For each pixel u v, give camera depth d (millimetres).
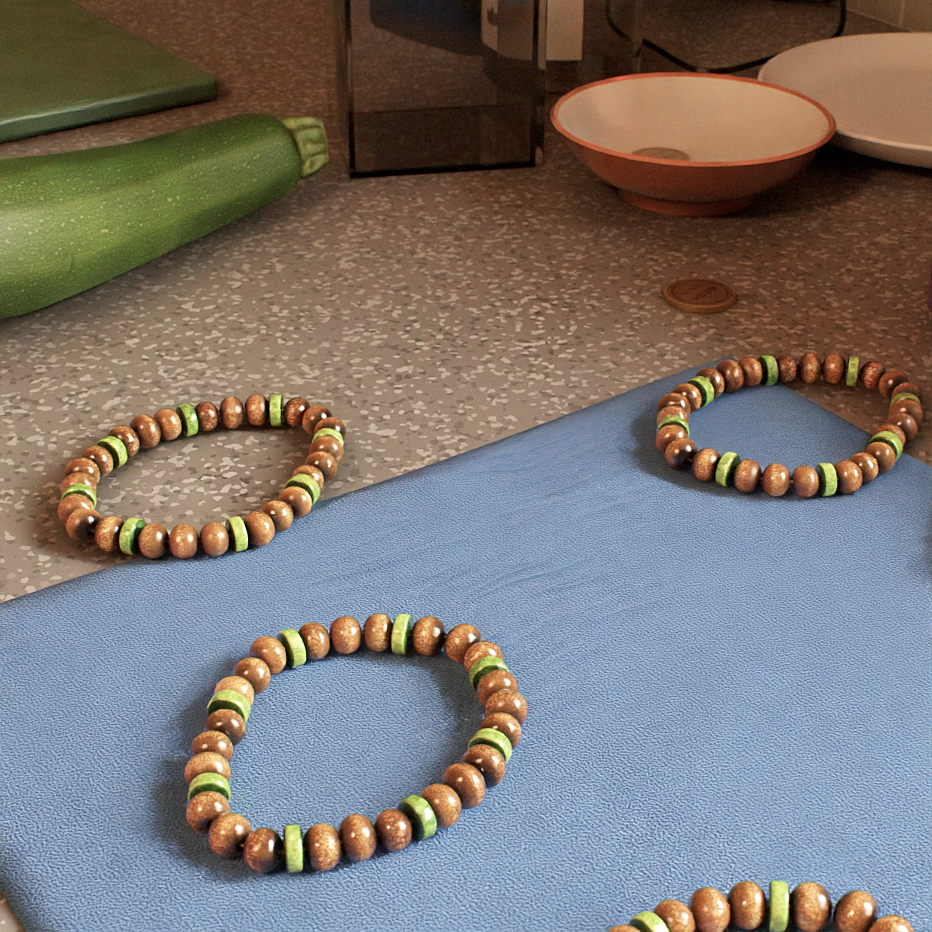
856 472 482
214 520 477
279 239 649
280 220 665
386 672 416
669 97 722
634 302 601
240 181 641
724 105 719
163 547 454
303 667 418
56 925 344
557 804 375
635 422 524
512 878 356
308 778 382
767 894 344
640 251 640
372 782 381
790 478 486
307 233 654
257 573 452
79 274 580
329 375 553
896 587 448
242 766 386
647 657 422
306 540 466
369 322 587
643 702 407
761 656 422
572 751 391
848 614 438
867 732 397
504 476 496
